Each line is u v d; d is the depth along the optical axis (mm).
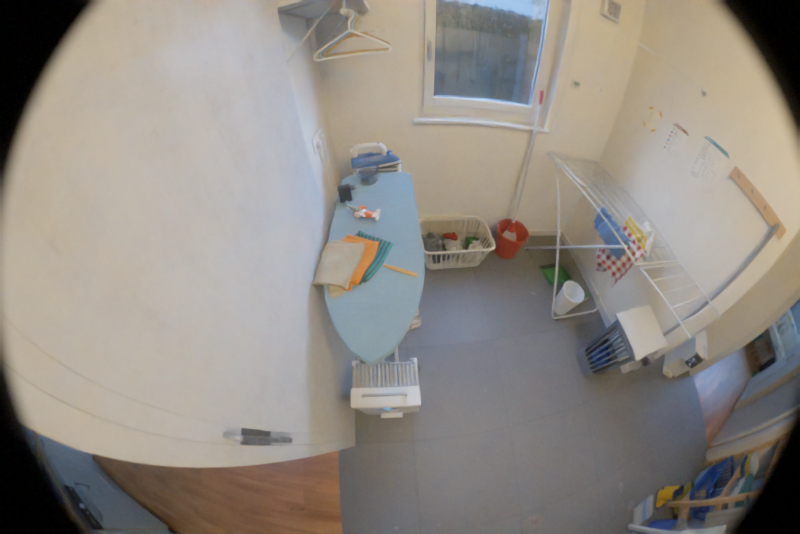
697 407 907
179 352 234
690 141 591
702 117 438
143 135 152
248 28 288
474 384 1386
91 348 91
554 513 806
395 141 1407
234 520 737
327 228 1073
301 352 686
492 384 1379
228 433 281
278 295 579
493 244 1748
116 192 131
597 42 734
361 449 1155
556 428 1157
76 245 81
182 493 735
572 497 847
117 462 611
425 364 1478
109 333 121
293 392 586
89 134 68
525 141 1407
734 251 436
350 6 586
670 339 900
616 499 734
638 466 832
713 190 524
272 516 823
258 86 408
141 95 123
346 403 1128
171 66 151
